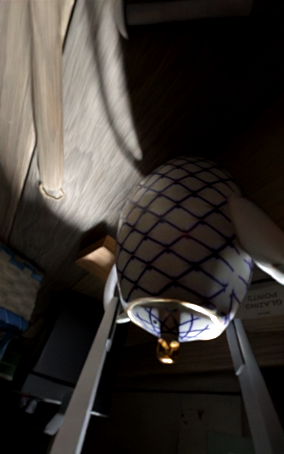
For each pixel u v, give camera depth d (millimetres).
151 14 146
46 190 307
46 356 445
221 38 159
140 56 176
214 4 140
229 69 171
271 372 421
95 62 186
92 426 924
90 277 468
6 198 337
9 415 1733
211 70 173
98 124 224
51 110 194
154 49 171
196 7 142
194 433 540
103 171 264
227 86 179
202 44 163
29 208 343
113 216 317
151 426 663
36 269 463
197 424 545
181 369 526
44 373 431
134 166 250
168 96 193
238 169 228
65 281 507
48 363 441
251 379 127
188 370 511
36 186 305
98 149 244
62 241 391
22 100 222
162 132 216
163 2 152
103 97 204
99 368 122
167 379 706
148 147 230
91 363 121
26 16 173
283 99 178
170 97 193
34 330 909
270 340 389
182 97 191
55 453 90
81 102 212
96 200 301
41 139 216
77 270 457
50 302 628
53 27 151
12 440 1652
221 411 513
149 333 643
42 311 703
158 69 180
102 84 197
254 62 165
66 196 307
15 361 1121
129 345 776
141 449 650
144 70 183
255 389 122
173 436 584
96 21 166
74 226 353
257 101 182
